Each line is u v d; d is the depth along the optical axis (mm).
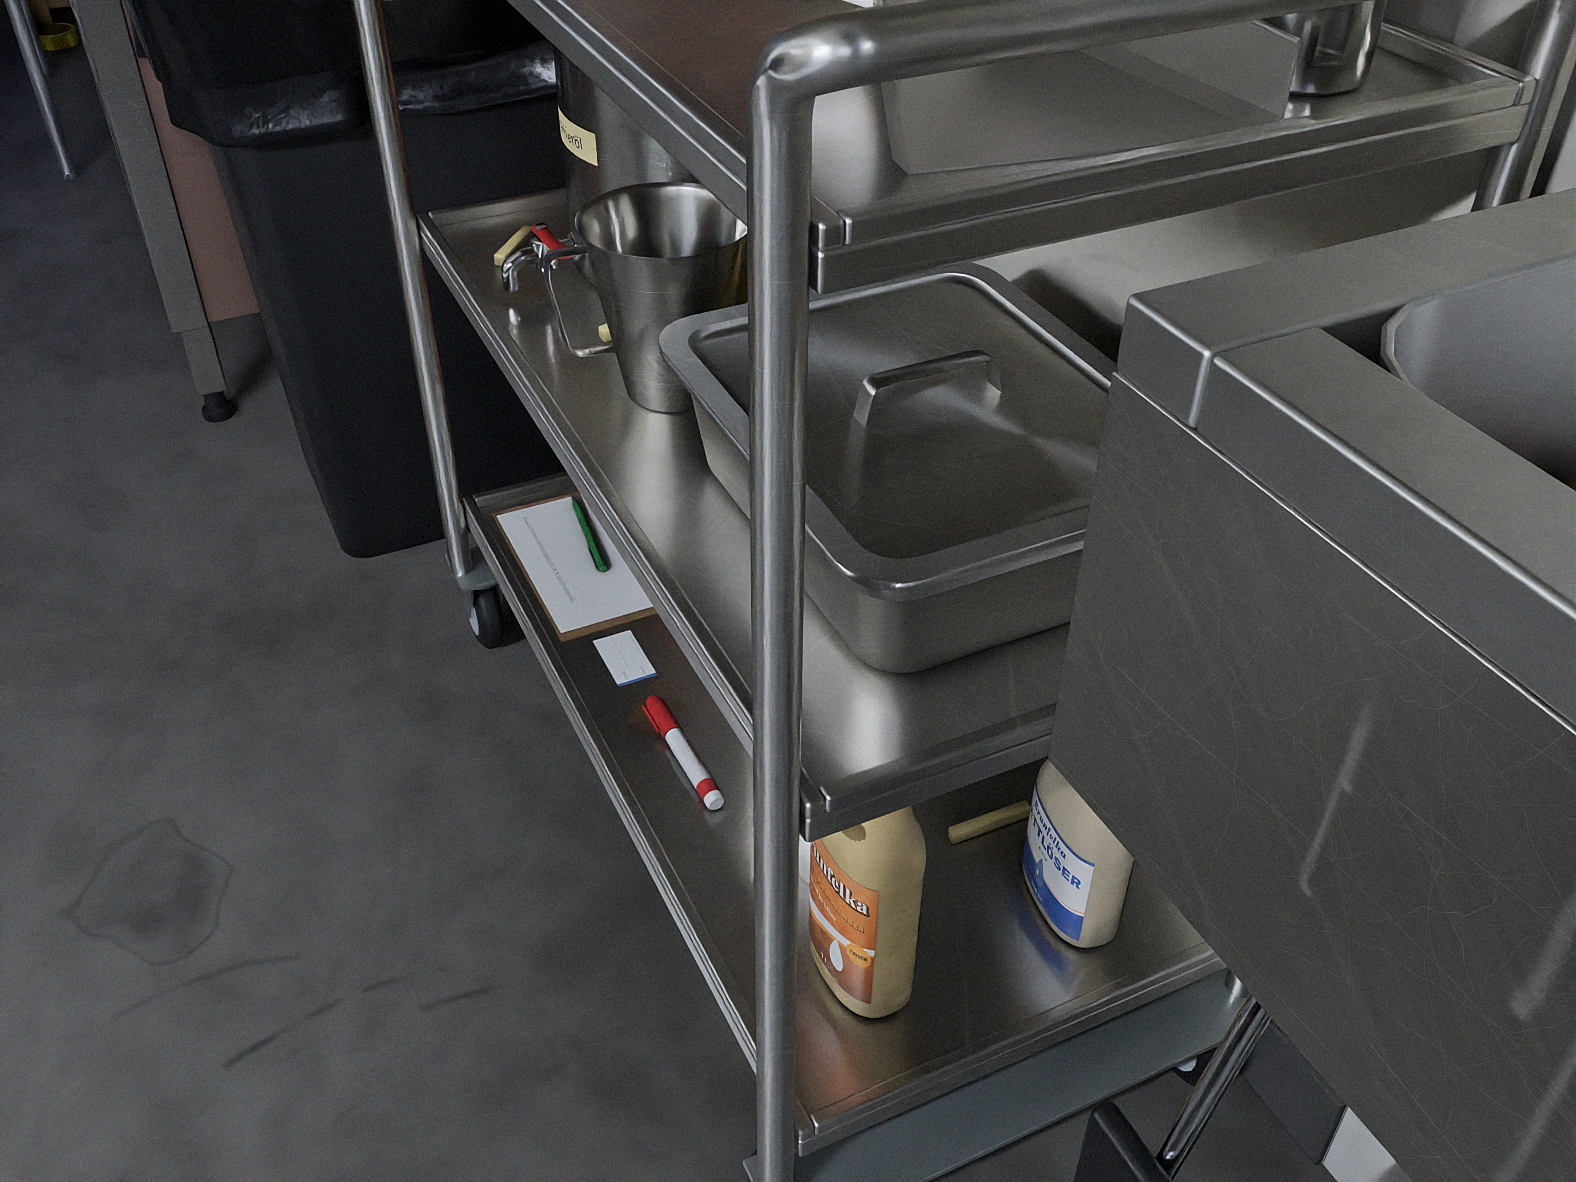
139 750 1545
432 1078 1242
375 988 1313
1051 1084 1100
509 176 1575
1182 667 513
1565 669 363
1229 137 638
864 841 954
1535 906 393
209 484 1932
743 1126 1209
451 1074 1245
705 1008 1299
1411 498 394
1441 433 418
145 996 1305
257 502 1900
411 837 1453
